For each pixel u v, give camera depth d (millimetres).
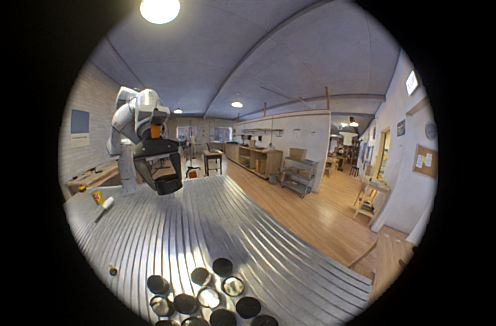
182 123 5652
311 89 1877
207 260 209
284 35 532
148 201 408
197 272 146
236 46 878
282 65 1267
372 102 1025
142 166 132
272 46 767
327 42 434
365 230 631
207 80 1872
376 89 594
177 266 150
